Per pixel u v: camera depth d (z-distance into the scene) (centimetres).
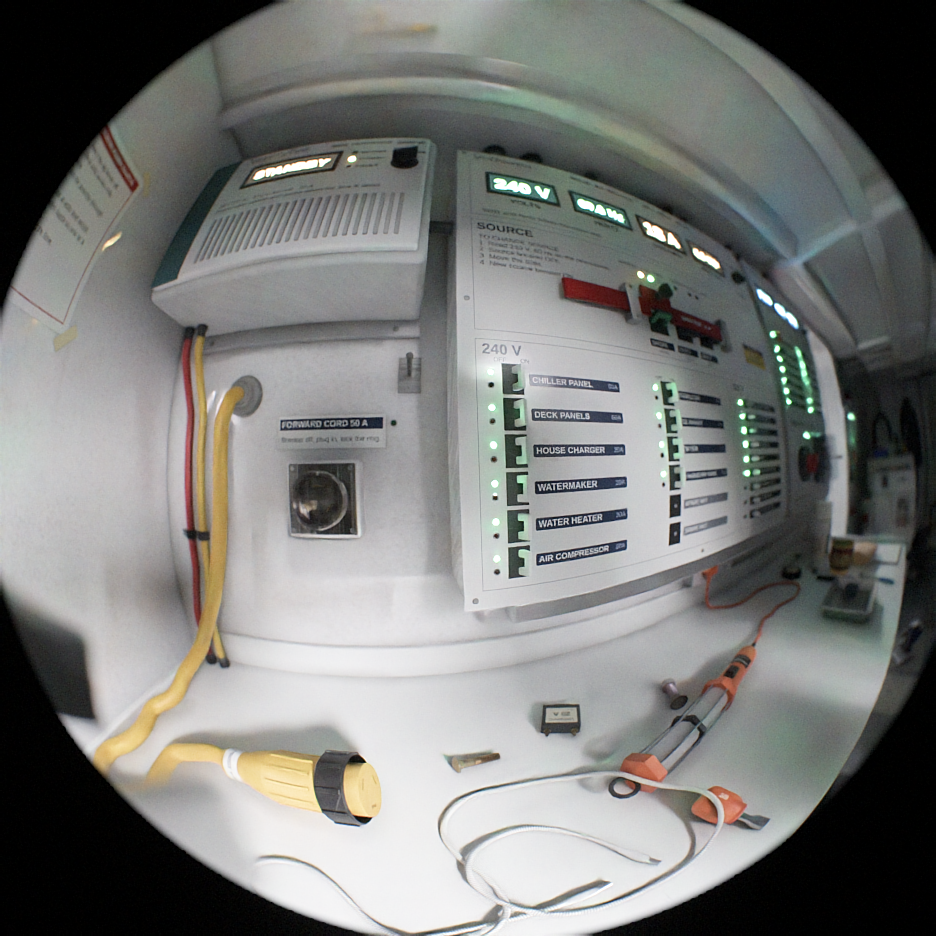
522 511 34.7
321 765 13.8
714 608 50.2
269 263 27.0
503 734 27.8
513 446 35.1
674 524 39.6
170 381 35.6
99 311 14.4
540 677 40.6
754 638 33.7
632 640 47.4
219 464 33.2
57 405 9.7
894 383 99.6
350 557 43.1
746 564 60.6
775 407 50.8
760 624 37.0
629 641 47.3
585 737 25.1
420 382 47.1
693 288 46.5
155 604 26.3
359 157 28.9
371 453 45.2
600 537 36.7
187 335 32.9
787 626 31.6
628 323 40.8
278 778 11.5
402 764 21.7
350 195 28.4
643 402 39.9
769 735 12.1
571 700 33.5
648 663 38.6
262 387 42.0
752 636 34.6
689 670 33.1
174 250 22.0
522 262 37.9
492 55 20.7
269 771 11.8
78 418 14.1
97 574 15.0
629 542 37.6
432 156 33.0
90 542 15.0
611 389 38.8
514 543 34.3
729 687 21.5
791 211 36.3
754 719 16.4
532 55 20.0
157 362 31.1
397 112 34.7
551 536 35.3
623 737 23.4
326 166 27.8
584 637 48.3
